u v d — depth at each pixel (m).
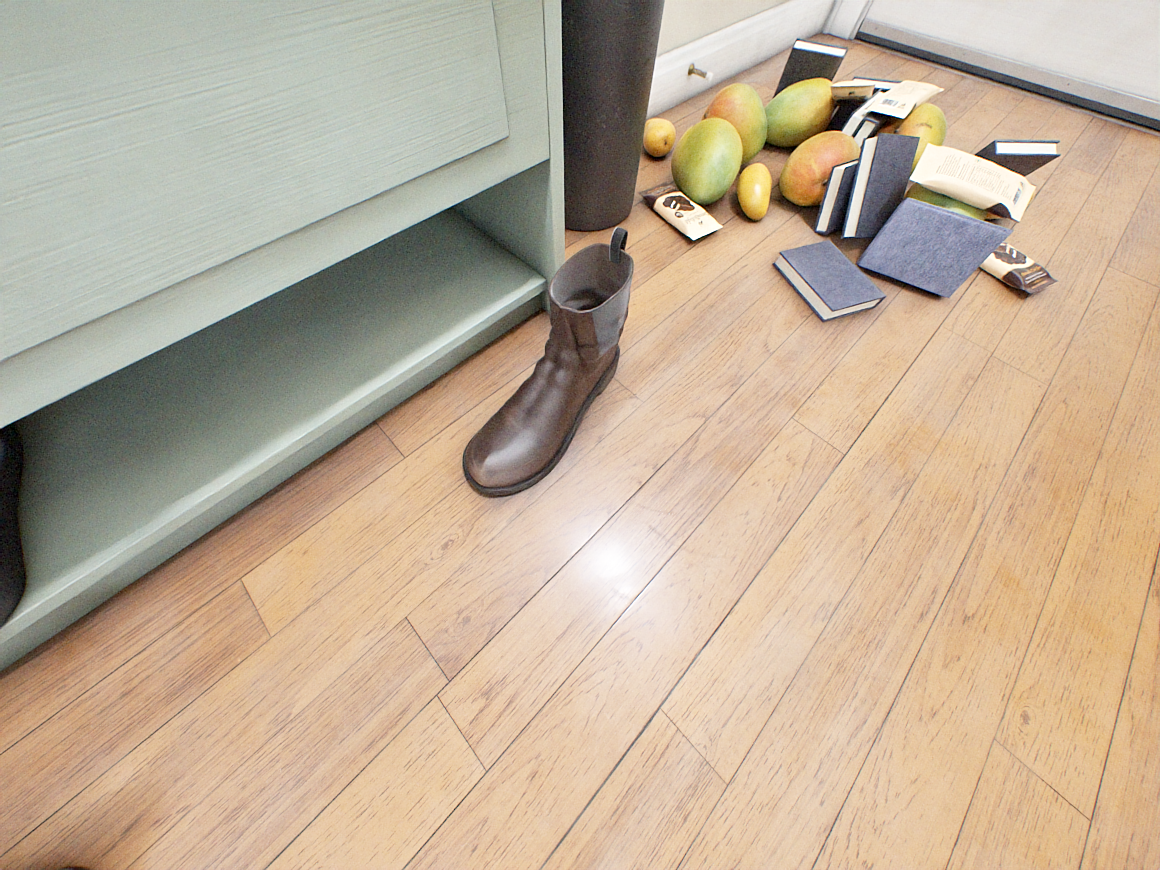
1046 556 0.425
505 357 0.550
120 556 0.347
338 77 0.220
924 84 0.698
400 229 0.311
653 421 0.502
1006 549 0.428
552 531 0.430
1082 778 0.333
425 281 0.520
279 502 0.442
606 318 0.375
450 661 0.368
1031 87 0.988
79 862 0.300
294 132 0.223
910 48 1.092
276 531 0.426
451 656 0.370
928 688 0.364
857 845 0.311
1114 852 0.311
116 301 0.217
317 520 0.432
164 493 0.371
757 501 0.451
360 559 0.413
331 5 0.200
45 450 0.391
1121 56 0.878
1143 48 0.854
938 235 0.576
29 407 0.223
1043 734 0.348
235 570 0.405
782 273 0.640
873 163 0.594
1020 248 0.688
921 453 0.485
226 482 0.378
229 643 0.373
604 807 0.320
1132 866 0.307
